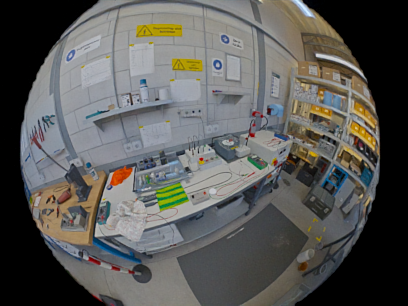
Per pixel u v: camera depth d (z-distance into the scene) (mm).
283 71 1345
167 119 973
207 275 680
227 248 952
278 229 1025
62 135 490
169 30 574
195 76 894
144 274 596
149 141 981
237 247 945
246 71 1078
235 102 1197
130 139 889
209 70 915
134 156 972
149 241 598
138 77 693
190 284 582
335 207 859
